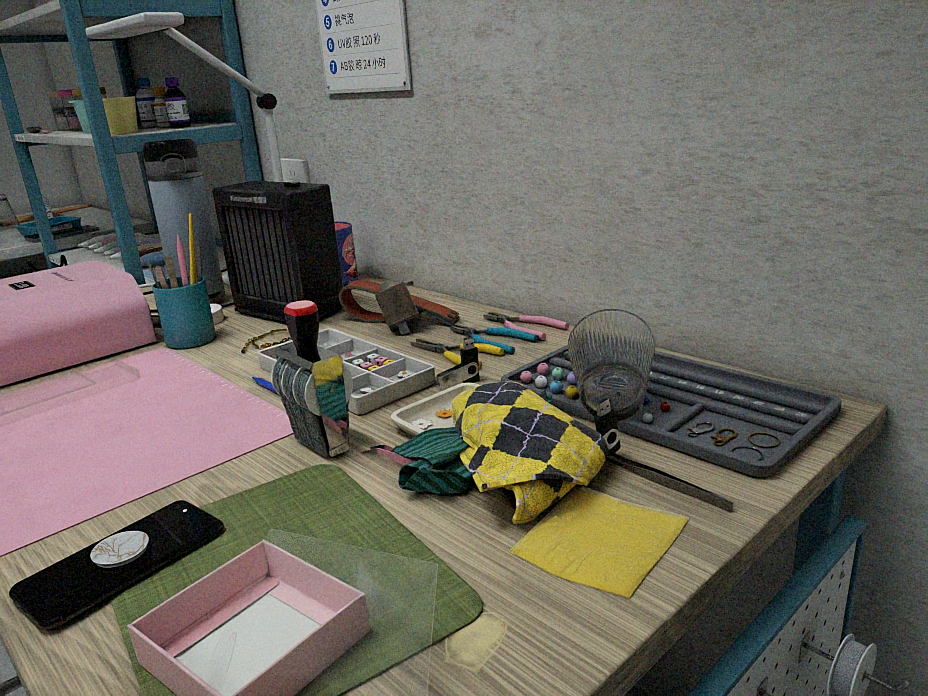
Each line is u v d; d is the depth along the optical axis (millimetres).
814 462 603
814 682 653
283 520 570
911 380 675
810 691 651
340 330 1001
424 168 1088
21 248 1750
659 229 823
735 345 797
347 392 655
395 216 1176
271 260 1034
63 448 715
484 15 916
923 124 607
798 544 746
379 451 651
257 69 1349
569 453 568
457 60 973
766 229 732
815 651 592
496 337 935
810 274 714
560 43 845
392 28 1038
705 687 484
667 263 829
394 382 764
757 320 769
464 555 518
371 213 1222
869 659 569
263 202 992
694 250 799
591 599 467
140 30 1032
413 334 966
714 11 705
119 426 754
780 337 756
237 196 1022
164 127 1435
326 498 596
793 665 593
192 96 1577
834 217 681
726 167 744
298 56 1240
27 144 1647
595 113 839
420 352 902
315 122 1262
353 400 739
